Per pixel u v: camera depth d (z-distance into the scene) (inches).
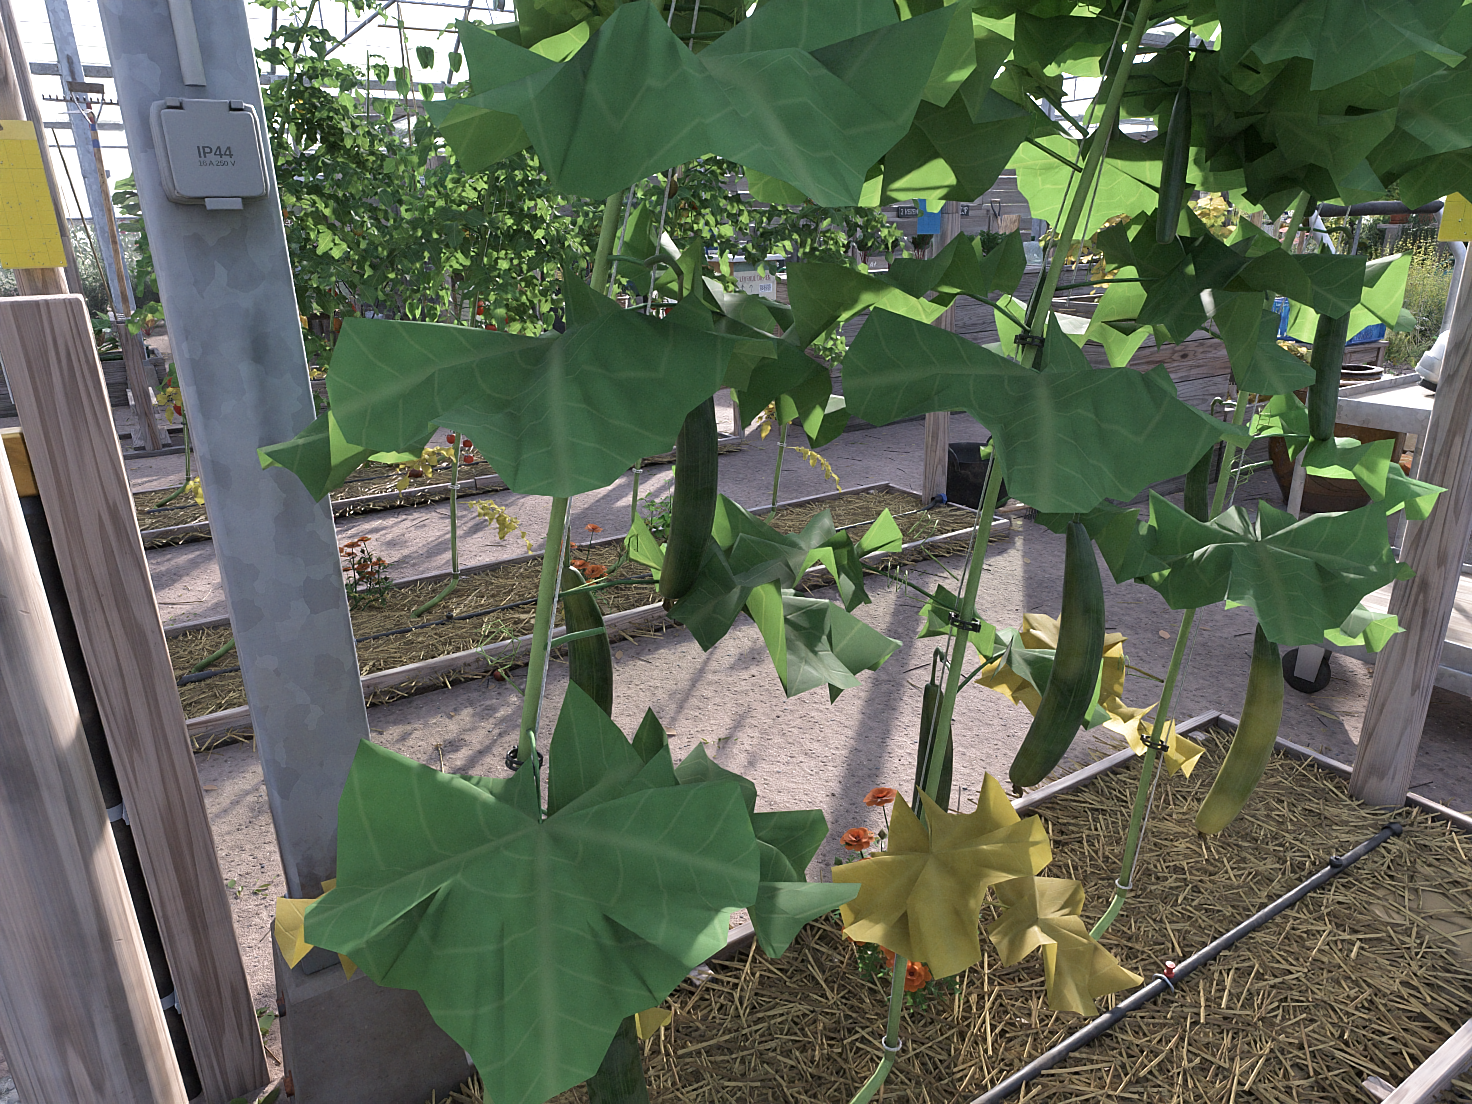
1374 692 60.71
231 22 29.93
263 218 31.82
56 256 70.06
